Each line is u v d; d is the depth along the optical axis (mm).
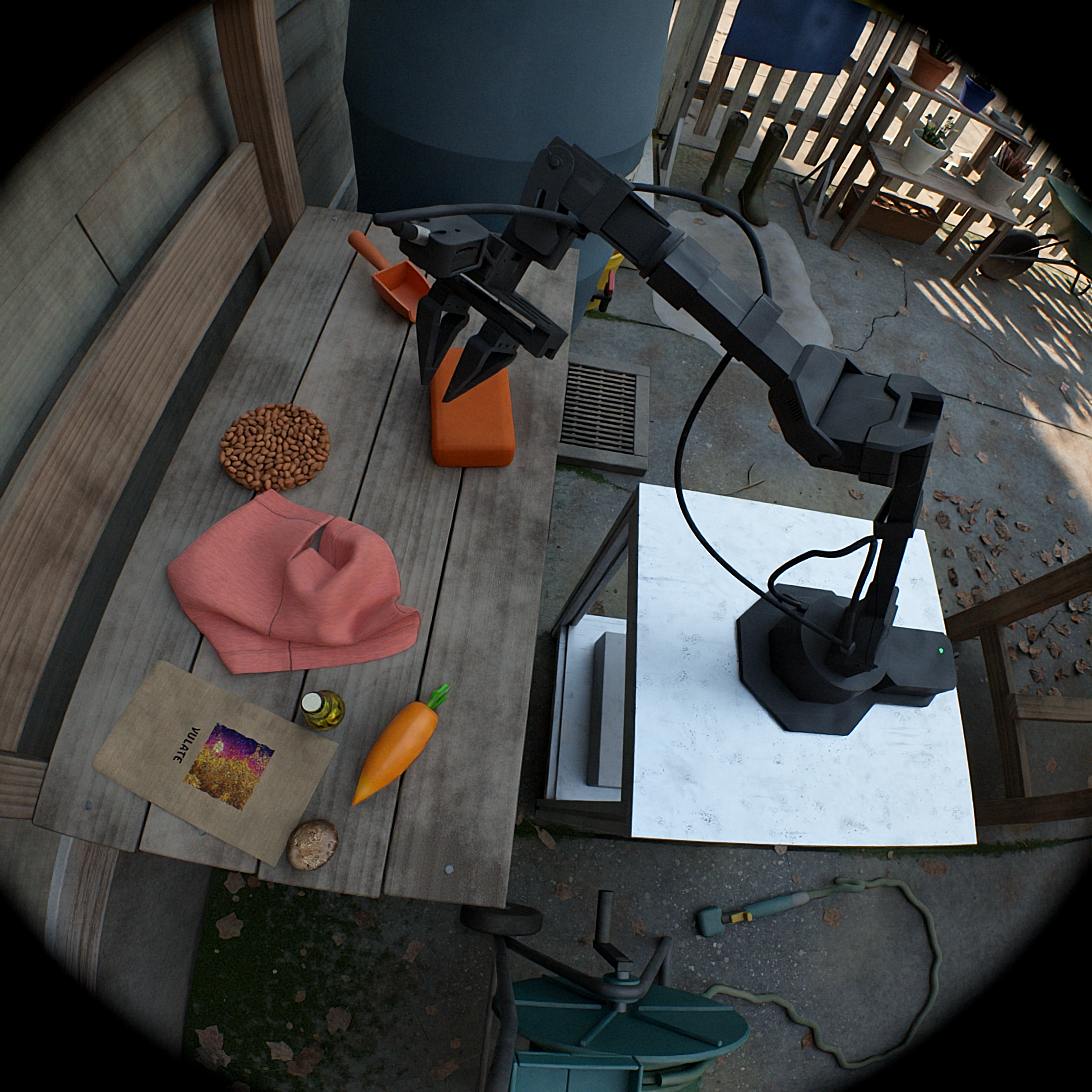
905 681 680
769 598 603
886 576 517
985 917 1294
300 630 554
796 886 1290
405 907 1167
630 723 687
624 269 2203
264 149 743
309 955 1094
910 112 2386
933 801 669
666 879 1265
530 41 707
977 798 1445
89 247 561
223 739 524
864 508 1840
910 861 1347
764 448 1889
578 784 1196
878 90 2187
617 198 393
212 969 1047
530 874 1233
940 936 1264
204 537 586
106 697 523
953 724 720
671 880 1265
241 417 668
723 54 2170
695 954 1197
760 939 1226
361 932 1131
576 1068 544
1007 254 2498
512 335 448
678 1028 724
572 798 1182
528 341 440
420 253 362
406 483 679
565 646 1340
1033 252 2469
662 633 721
